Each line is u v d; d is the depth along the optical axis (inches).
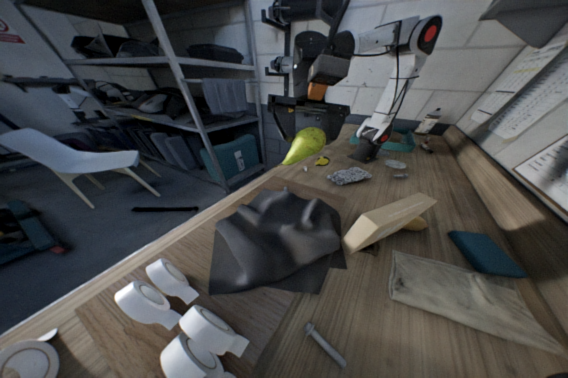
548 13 19.31
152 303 6.77
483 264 9.71
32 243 37.27
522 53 24.86
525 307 8.44
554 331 7.66
